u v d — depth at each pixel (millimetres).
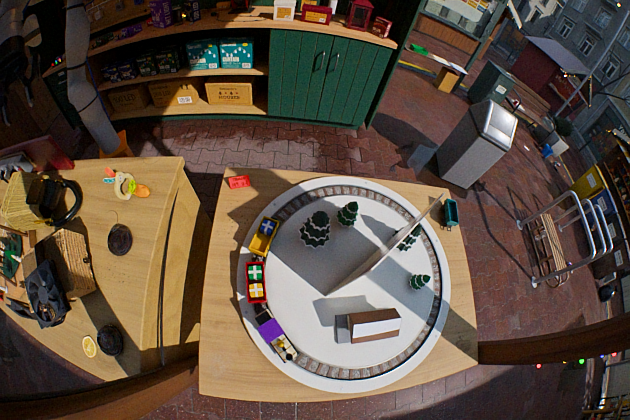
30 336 601
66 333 279
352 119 1791
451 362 500
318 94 1568
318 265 571
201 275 784
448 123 2383
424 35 4670
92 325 318
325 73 1403
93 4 694
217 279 529
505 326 1310
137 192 476
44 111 1322
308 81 1462
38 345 611
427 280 517
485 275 1502
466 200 1828
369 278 574
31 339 595
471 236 1652
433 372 484
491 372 1121
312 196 669
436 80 2803
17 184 255
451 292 604
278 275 544
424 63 3297
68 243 301
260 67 1455
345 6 1281
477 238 1654
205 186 1487
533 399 955
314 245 555
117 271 393
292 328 491
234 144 1692
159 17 896
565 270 1168
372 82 1453
